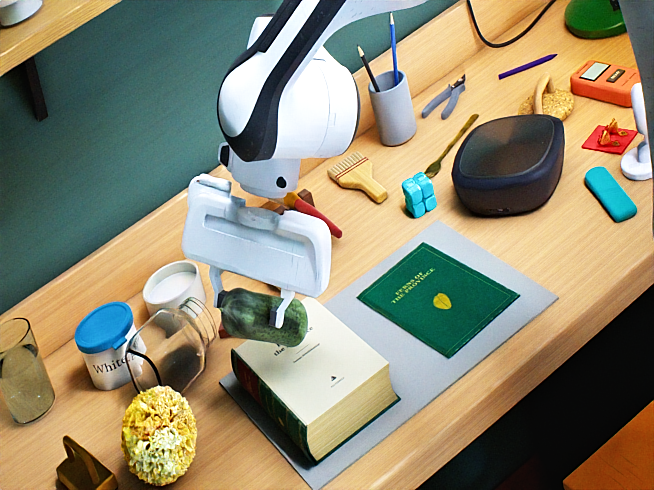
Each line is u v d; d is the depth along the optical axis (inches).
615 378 86.61
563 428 96.83
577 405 93.31
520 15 91.06
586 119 76.89
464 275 68.70
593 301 62.83
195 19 80.72
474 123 82.04
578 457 96.23
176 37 80.38
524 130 73.75
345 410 61.34
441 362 63.67
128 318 73.29
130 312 73.76
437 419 60.51
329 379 62.74
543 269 66.60
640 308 80.37
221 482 63.14
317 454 61.18
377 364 62.17
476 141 75.04
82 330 74.35
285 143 54.75
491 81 85.70
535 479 103.59
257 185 59.28
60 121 78.00
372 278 72.23
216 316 75.72
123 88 79.46
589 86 78.25
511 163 71.48
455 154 79.86
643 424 58.43
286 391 63.34
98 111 79.02
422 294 68.87
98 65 78.37
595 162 72.70
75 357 78.17
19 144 77.10
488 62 88.10
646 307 79.65
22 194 77.87
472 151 74.29
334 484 59.73
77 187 79.45
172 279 78.77
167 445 62.43
